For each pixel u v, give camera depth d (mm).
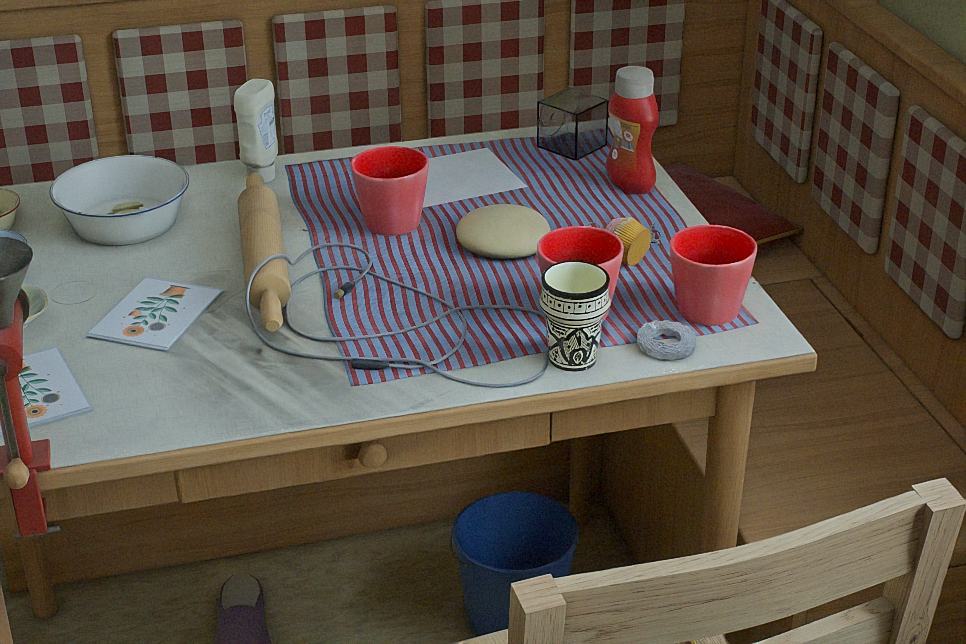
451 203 2189
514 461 2744
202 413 1740
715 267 1832
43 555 2496
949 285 2216
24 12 2502
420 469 2699
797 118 2640
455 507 2764
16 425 1613
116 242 2077
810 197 2684
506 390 1777
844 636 1359
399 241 2091
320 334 1885
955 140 2156
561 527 2513
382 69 2691
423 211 2168
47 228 2130
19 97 2549
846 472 2182
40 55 2523
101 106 2617
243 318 1919
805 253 2736
